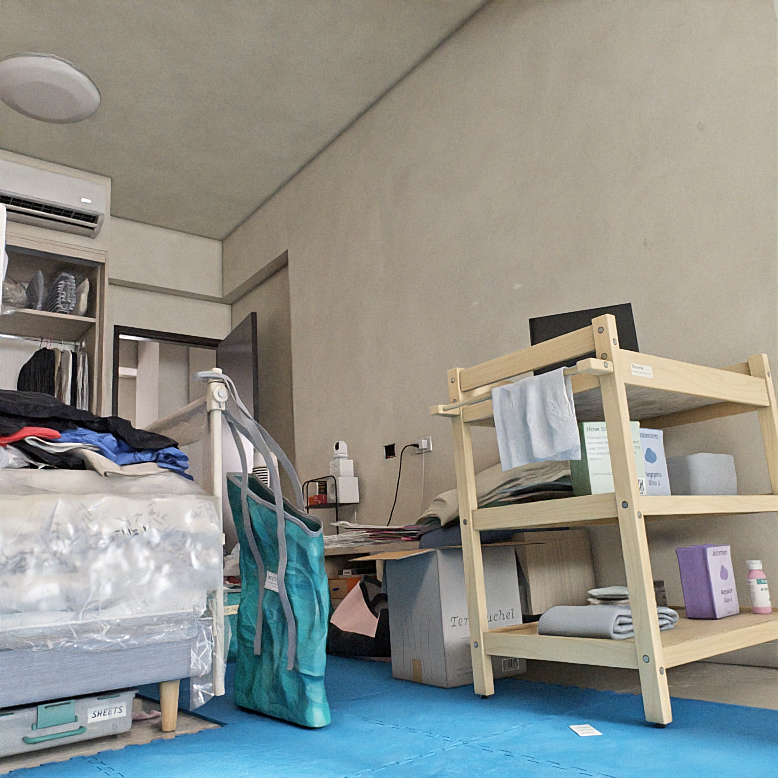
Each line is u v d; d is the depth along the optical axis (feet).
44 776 4.689
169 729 5.870
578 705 5.732
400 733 5.208
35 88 11.942
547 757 4.387
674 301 8.166
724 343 7.651
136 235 17.426
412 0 11.067
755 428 7.312
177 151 14.669
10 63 11.538
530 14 10.413
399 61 12.418
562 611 5.975
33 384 14.924
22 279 15.728
